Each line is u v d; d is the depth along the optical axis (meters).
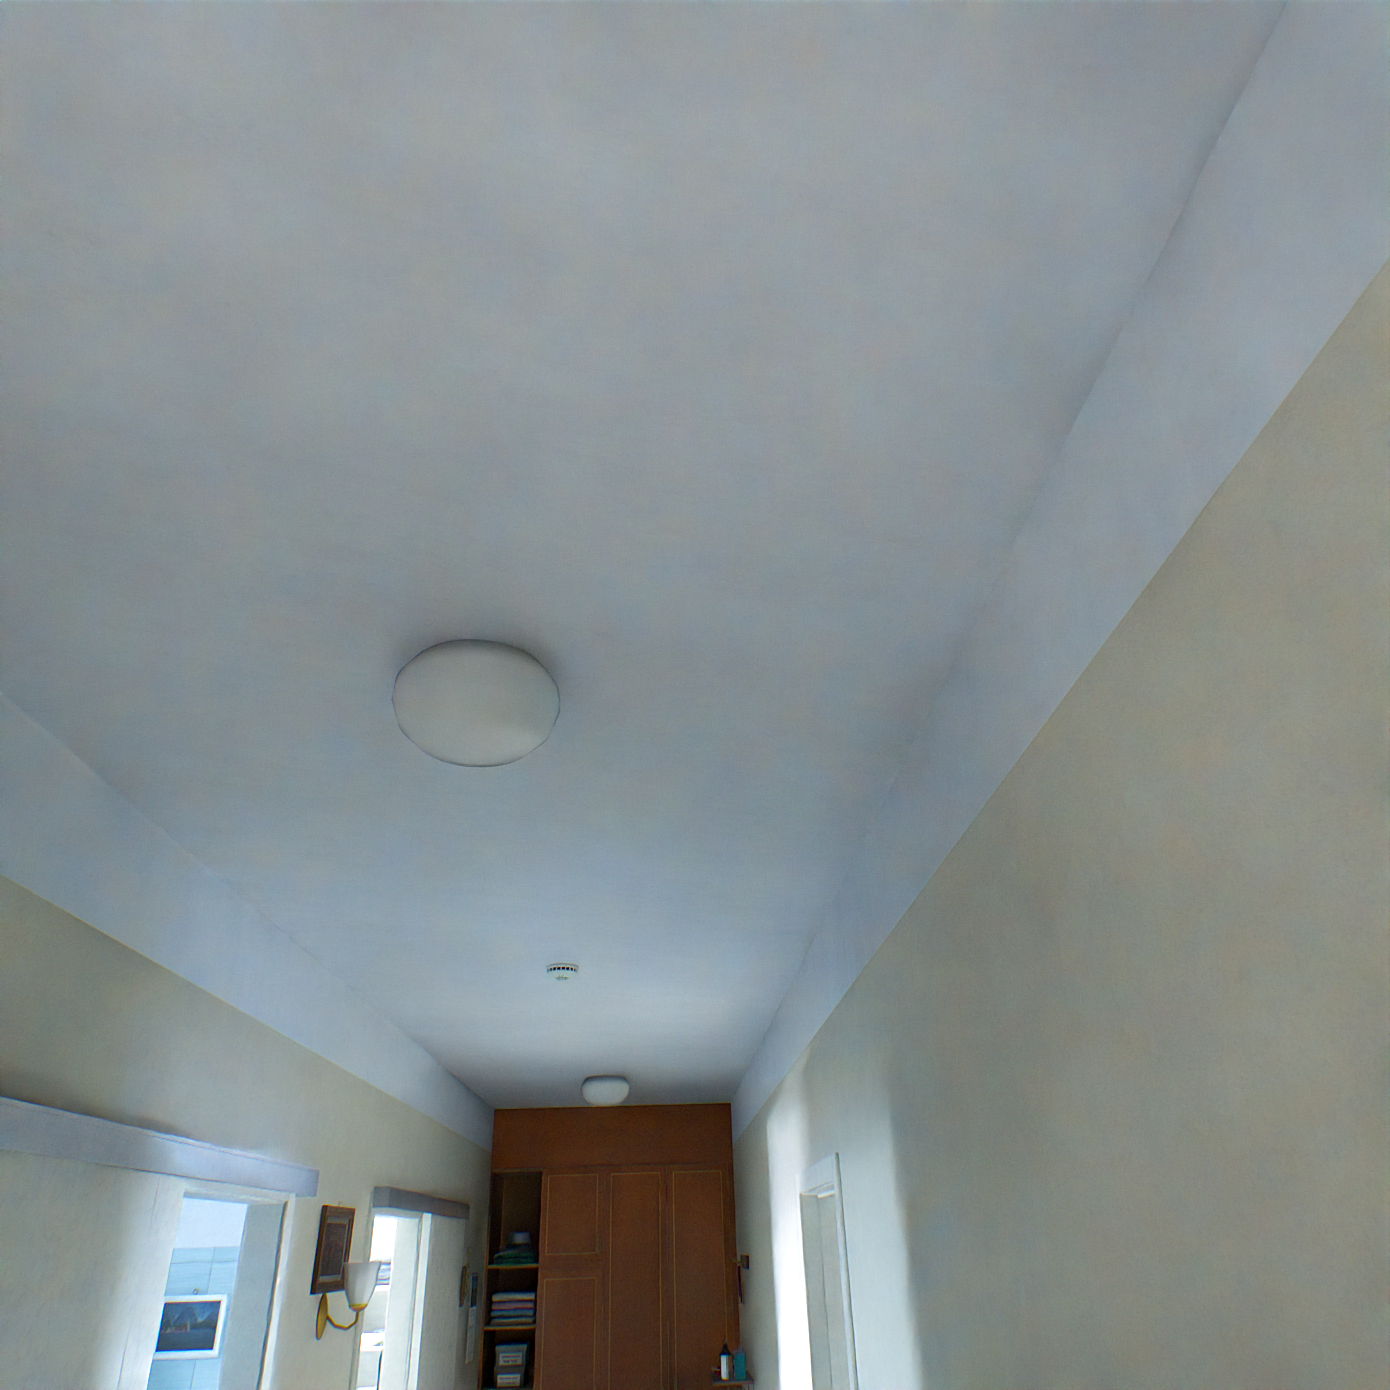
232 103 0.884
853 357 1.159
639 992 4.005
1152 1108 1.078
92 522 1.376
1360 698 0.756
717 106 0.899
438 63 0.859
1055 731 1.330
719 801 2.306
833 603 1.604
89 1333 1.929
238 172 0.940
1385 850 0.731
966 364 1.173
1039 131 0.928
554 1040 4.865
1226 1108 0.938
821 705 1.908
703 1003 4.222
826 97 0.895
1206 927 0.969
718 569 1.514
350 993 3.787
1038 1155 1.401
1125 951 1.137
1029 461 1.323
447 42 0.845
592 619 1.624
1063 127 0.925
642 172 0.952
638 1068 5.699
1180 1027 1.019
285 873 2.649
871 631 1.681
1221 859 0.943
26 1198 1.739
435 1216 4.940
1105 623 1.181
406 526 1.403
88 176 0.939
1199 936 0.982
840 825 2.462
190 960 2.487
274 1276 3.008
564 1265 6.677
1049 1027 1.358
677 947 3.420
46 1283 1.794
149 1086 2.281
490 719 1.627
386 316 1.089
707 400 1.211
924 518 1.422
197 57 0.849
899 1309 2.215
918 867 2.027
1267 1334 0.877
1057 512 1.318
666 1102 7.076
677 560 1.492
